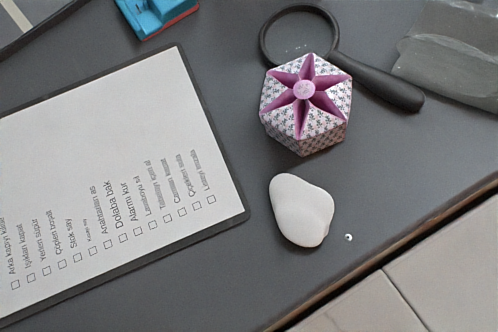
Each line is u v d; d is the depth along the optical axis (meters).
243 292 0.517
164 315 0.521
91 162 0.588
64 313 0.537
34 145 0.607
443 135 0.542
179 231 0.544
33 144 0.607
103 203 0.568
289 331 0.566
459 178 0.524
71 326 0.531
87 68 0.639
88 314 0.533
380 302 0.562
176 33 0.638
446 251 0.570
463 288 0.555
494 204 0.580
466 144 0.535
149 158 0.579
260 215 0.541
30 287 0.548
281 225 0.515
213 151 0.570
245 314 0.509
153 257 0.540
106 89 0.619
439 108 0.553
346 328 0.558
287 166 0.556
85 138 0.600
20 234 0.570
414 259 0.572
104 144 0.594
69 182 0.583
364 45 0.593
